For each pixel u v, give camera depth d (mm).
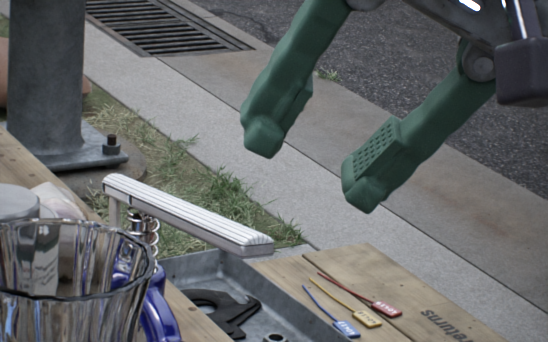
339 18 596
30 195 827
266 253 581
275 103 621
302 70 611
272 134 622
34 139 3051
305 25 598
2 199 818
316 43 603
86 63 3876
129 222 2894
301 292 1603
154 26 4389
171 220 652
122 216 2939
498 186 3312
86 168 3090
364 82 3997
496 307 2677
